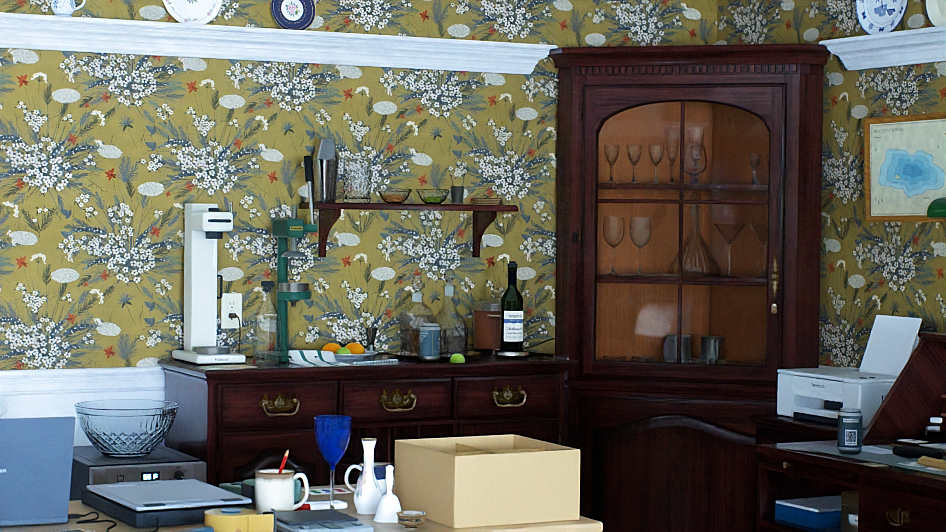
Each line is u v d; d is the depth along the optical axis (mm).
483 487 3943
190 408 5853
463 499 3922
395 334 6483
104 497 4066
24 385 5897
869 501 5418
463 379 6080
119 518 3951
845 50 6278
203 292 6007
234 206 6205
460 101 6570
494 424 6133
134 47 6012
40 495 3869
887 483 5348
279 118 6268
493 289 6650
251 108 6222
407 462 4118
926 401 5554
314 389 5843
